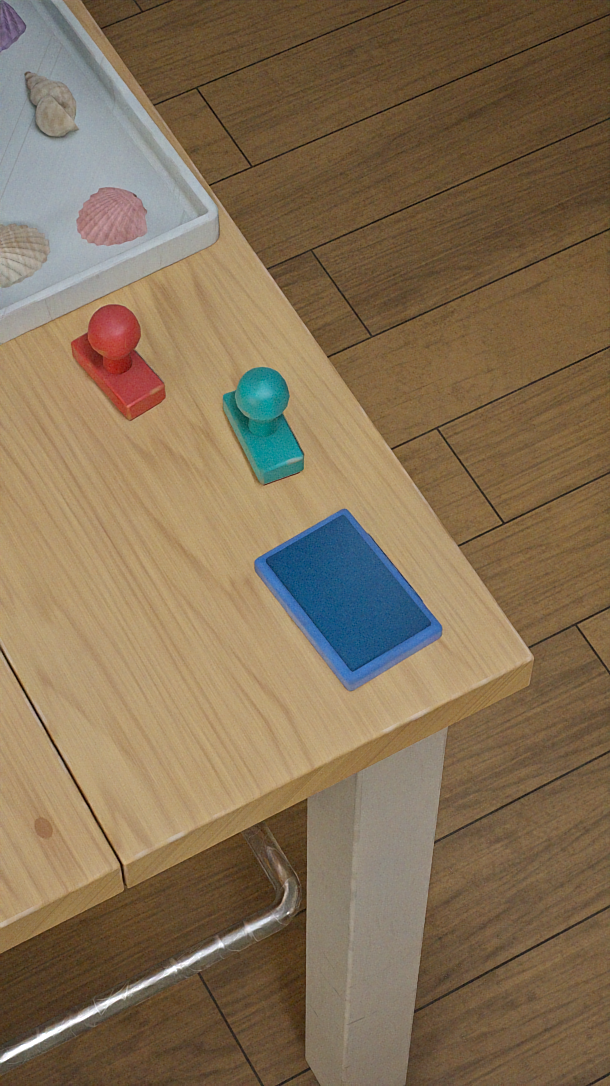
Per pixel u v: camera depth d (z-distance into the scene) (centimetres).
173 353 133.5
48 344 133.8
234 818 119.9
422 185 237.7
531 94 243.9
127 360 130.1
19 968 194.8
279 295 135.6
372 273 231.9
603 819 201.9
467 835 201.1
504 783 203.6
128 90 140.2
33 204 138.2
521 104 243.2
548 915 197.3
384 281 231.4
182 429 130.8
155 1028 192.2
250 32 248.3
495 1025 192.4
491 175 238.4
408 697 122.3
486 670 123.1
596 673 209.1
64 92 140.0
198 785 119.7
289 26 248.7
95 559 126.5
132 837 118.2
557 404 224.0
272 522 127.7
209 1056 191.0
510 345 227.5
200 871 199.3
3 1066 118.9
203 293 135.7
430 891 198.4
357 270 232.1
